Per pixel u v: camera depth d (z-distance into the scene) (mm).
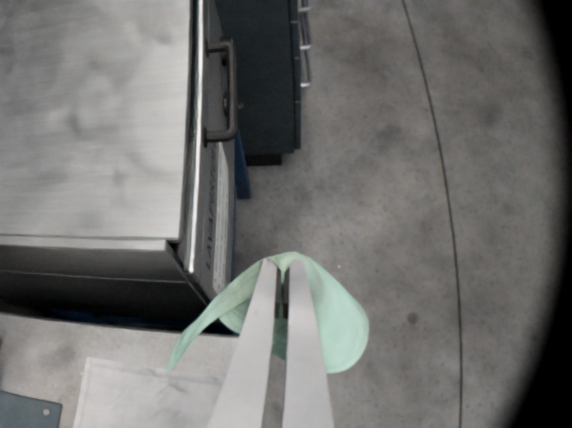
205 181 643
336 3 1689
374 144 1414
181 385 574
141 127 567
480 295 1074
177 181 516
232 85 654
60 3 733
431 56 1419
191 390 565
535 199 1074
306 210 1442
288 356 136
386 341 1167
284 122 1296
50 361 669
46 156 614
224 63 888
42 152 620
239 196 1545
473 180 1204
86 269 625
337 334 247
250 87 1186
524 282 1013
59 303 956
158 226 504
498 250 1090
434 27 1450
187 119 545
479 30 1354
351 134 1466
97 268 609
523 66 1224
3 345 714
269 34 995
